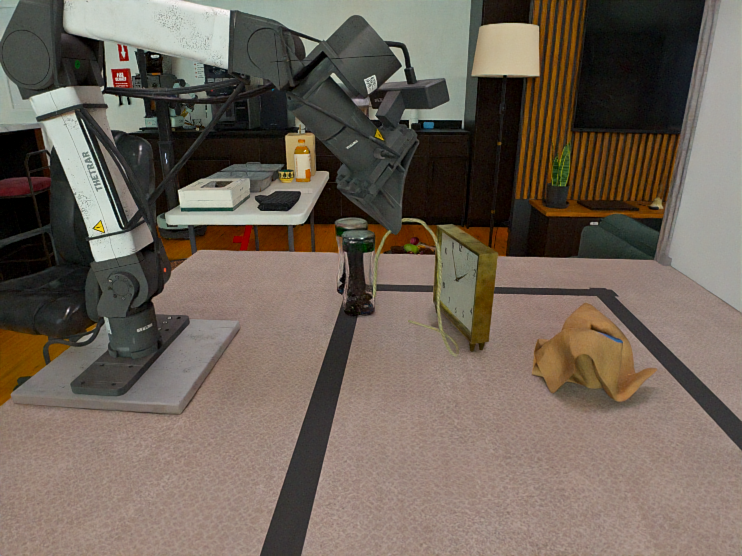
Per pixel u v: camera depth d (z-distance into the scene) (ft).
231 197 6.551
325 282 3.018
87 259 6.588
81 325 5.301
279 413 1.773
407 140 1.789
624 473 1.476
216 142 14.031
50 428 1.666
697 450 1.565
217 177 8.005
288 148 9.255
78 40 1.679
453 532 1.281
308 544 1.245
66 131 1.664
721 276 2.770
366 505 1.370
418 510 1.353
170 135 12.722
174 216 6.453
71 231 6.437
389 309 2.641
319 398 1.863
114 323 1.924
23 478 1.436
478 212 14.695
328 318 2.533
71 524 1.283
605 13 8.809
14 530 1.254
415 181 14.606
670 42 8.952
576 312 2.134
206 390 1.908
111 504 1.355
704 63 2.900
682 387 1.917
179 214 6.467
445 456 1.561
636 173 10.196
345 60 1.551
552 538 1.257
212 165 14.283
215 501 1.377
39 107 1.613
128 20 1.530
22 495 1.372
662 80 9.212
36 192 9.031
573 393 1.890
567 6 9.053
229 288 2.920
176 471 1.487
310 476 1.475
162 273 1.902
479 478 1.468
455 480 1.461
